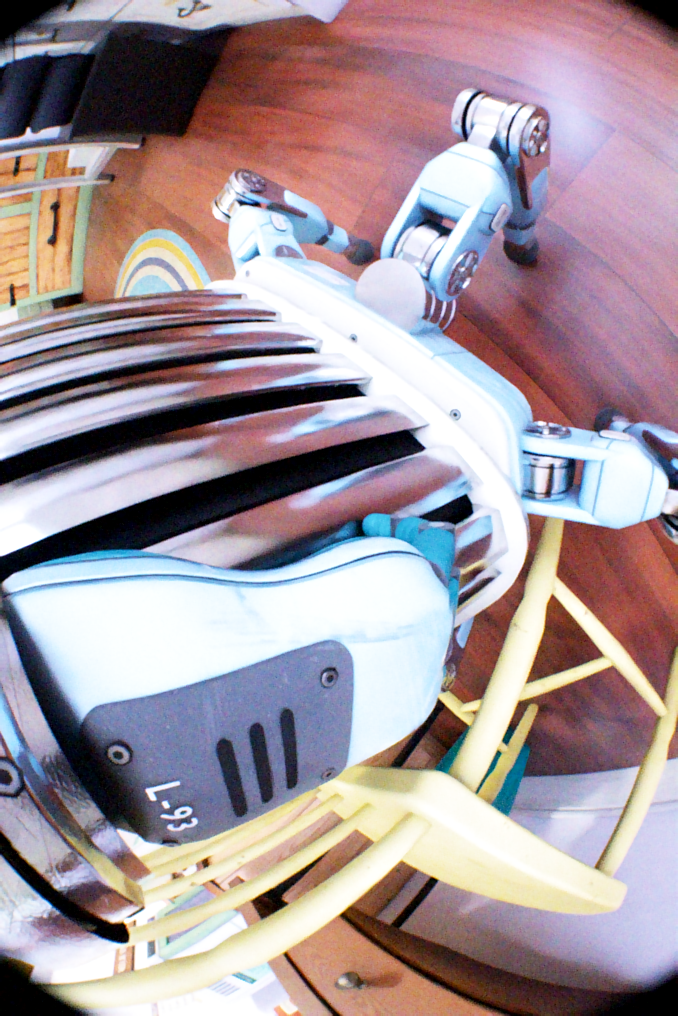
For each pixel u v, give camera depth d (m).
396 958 0.144
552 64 0.127
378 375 0.228
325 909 0.099
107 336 0.167
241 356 0.206
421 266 0.214
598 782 0.532
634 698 0.454
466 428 0.222
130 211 0.854
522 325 0.385
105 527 0.117
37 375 0.119
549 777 0.678
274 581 0.053
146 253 0.874
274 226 0.294
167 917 0.094
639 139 0.143
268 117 0.407
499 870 0.145
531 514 0.491
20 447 0.096
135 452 0.118
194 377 0.160
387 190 0.393
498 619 0.611
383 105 0.302
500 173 0.153
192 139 0.535
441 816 0.150
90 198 1.054
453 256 0.196
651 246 0.225
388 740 0.063
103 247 1.116
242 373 0.176
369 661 0.053
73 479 0.100
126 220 0.894
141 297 0.213
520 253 0.309
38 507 0.088
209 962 0.051
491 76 0.190
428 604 0.063
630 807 0.197
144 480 0.113
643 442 0.231
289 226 0.311
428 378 0.224
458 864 0.192
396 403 0.218
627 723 0.476
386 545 0.067
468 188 0.161
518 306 0.376
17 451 0.096
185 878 0.161
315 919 0.092
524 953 0.184
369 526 0.139
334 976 0.125
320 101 0.341
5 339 0.126
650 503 0.179
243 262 0.325
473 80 0.208
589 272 0.296
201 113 0.472
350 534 0.143
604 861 0.152
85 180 0.745
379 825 0.258
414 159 0.341
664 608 0.380
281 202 0.310
